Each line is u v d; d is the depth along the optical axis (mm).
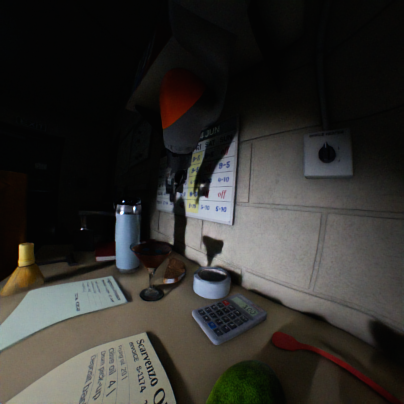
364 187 229
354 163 242
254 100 425
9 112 1833
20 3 1046
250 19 247
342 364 171
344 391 152
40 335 181
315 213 304
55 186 2442
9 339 176
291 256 338
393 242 194
